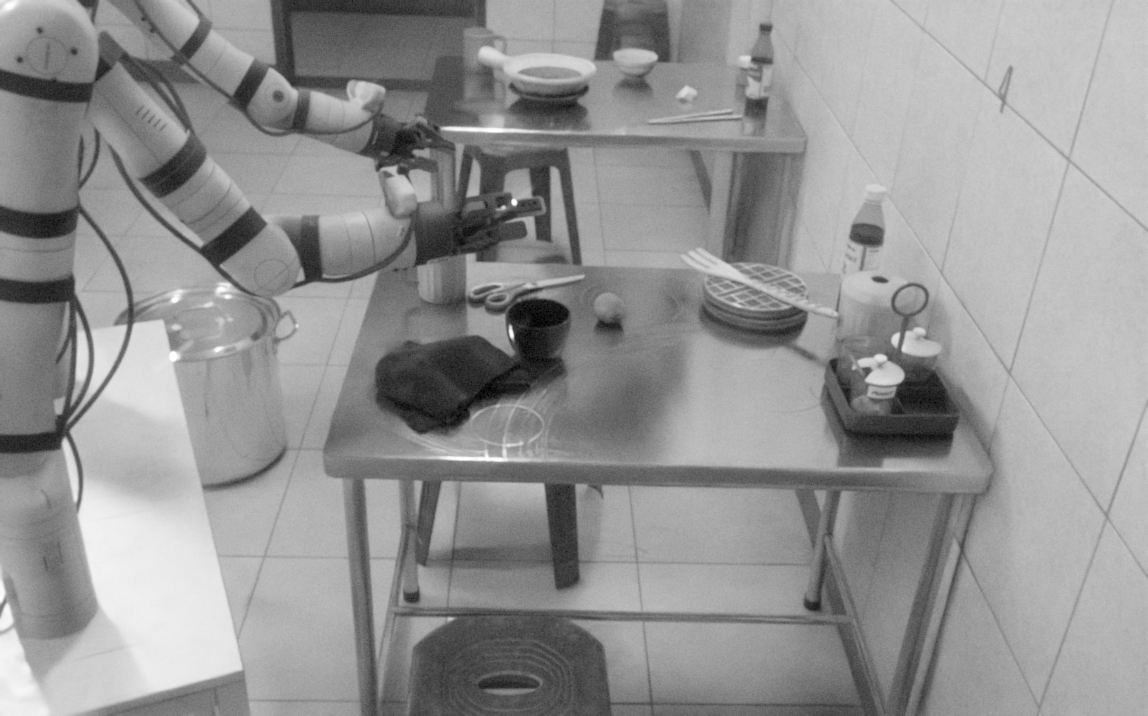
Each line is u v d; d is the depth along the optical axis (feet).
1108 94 4.183
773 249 9.234
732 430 5.159
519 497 8.669
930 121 6.064
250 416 8.420
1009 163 5.042
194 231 3.983
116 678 4.264
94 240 12.227
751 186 11.006
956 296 5.649
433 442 4.974
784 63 9.685
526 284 6.277
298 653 7.178
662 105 9.214
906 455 5.047
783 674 7.206
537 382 5.442
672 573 7.993
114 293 11.208
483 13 16.636
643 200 13.873
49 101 3.452
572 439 5.040
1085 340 4.312
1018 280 4.920
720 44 13.065
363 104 5.782
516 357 5.637
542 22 16.727
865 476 4.952
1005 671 4.956
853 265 6.176
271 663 7.096
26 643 4.397
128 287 4.095
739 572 8.034
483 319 5.963
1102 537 4.150
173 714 4.306
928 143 6.086
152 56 16.820
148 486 5.277
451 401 5.103
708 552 8.205
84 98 3.514
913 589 6.152
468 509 8.514
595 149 15.347
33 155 3.514
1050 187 4.636
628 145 8.632
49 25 3.352
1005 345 5.038
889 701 5.863
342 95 16.872
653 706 6.933
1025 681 4.769
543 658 5.237
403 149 6.007
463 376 5.276
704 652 7.342
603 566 8.025
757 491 8.865
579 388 5.413
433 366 5.230
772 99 9.483
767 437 5.122
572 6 16.621
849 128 7.623
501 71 9.832
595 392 5.388
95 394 4.093
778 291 6.033
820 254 8.311
